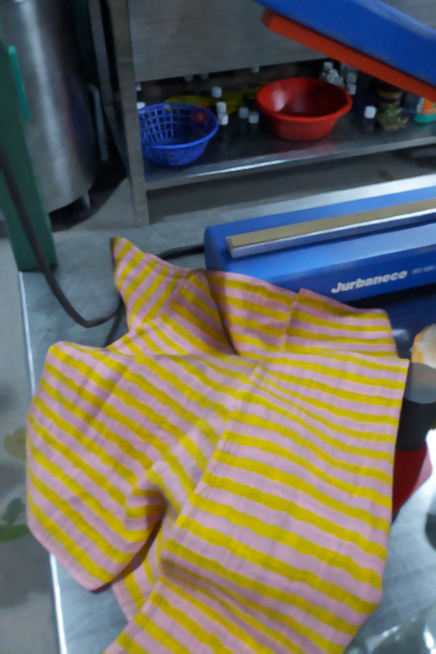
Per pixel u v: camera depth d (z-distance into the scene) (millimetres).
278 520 299
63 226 1982
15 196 342
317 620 289
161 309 503
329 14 352
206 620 322
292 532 294
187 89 2235
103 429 400
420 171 2214
